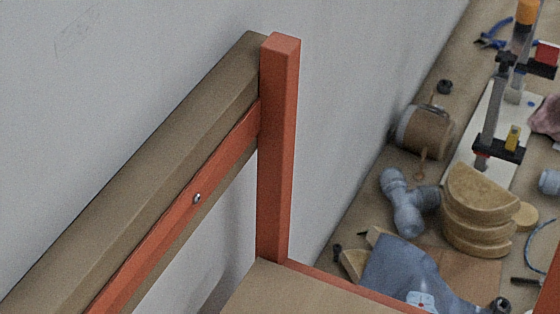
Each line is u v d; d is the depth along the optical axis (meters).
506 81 1.425
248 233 1.091
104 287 0.665
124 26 0.657
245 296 0.944
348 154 1.444
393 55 1.519
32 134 0.589
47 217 0.641
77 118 0.637
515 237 1.523
